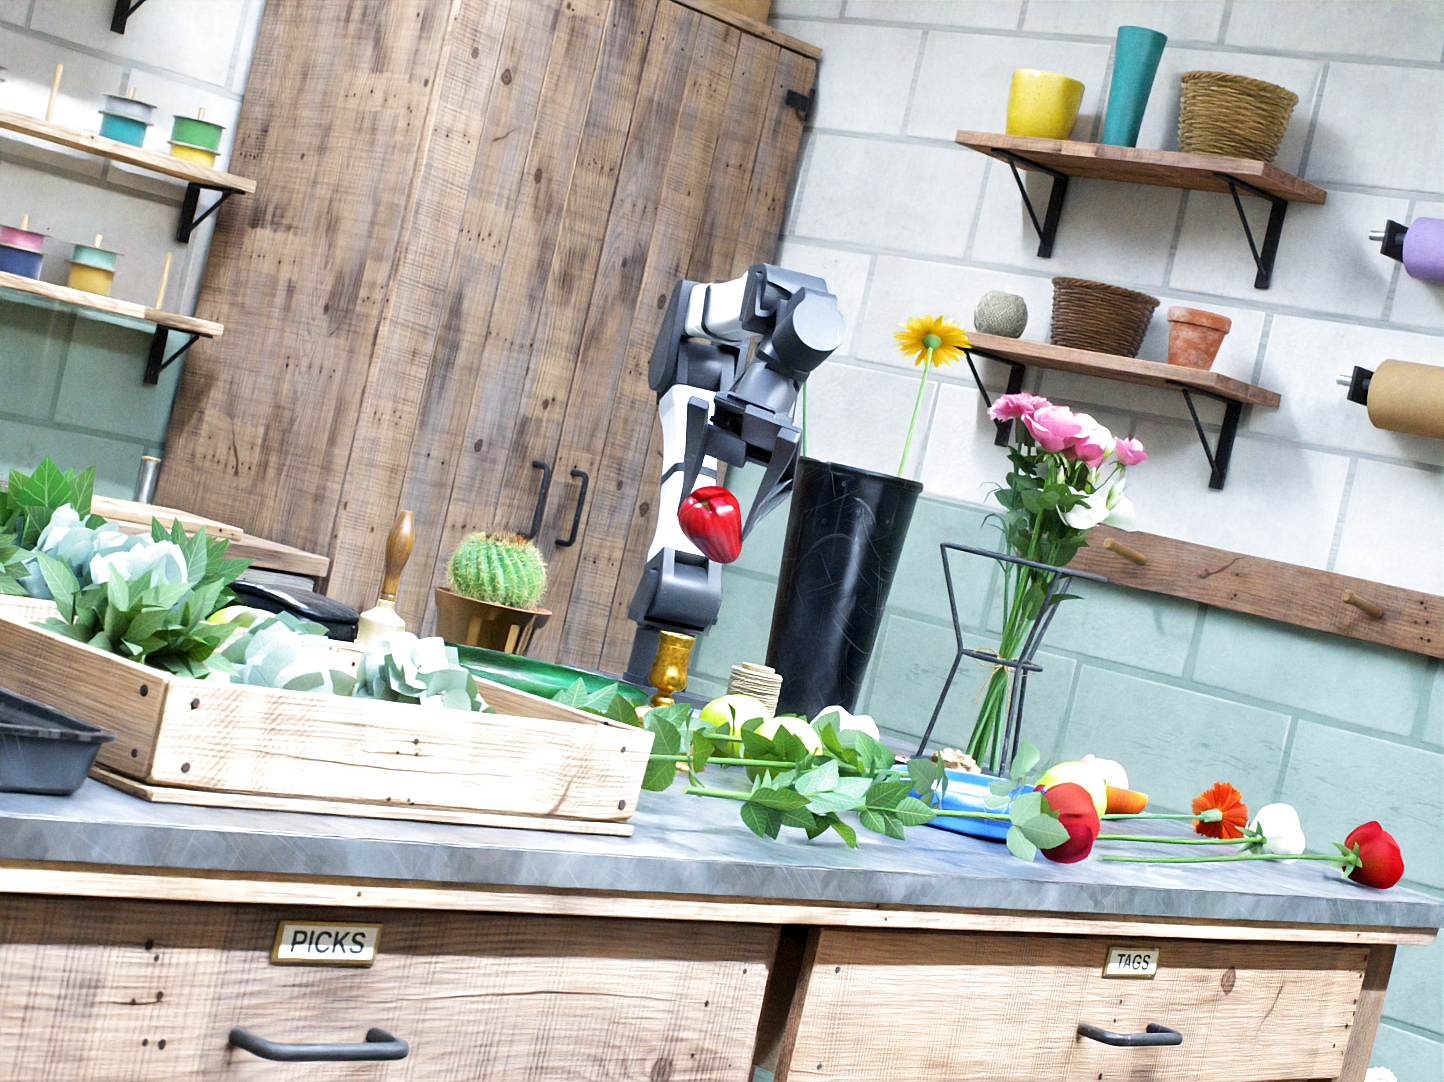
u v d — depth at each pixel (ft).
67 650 5.434
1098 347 13.896
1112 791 9.171
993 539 14.828
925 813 7.004
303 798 5.518
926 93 15.539
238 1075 5.354
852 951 6.743
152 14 14.512
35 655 5.502
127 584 5.704
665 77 15.094
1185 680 13.929
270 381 14.478
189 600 5.719
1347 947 8.641
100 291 14.101
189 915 5.193
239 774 5.354
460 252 14.227
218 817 5.225
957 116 15.372
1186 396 13.567
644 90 14.995
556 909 5.850
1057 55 14.975
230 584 8.036
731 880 6.242
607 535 15.405
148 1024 5.166
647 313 15.323
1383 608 13.158
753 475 16.012
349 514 13.992
